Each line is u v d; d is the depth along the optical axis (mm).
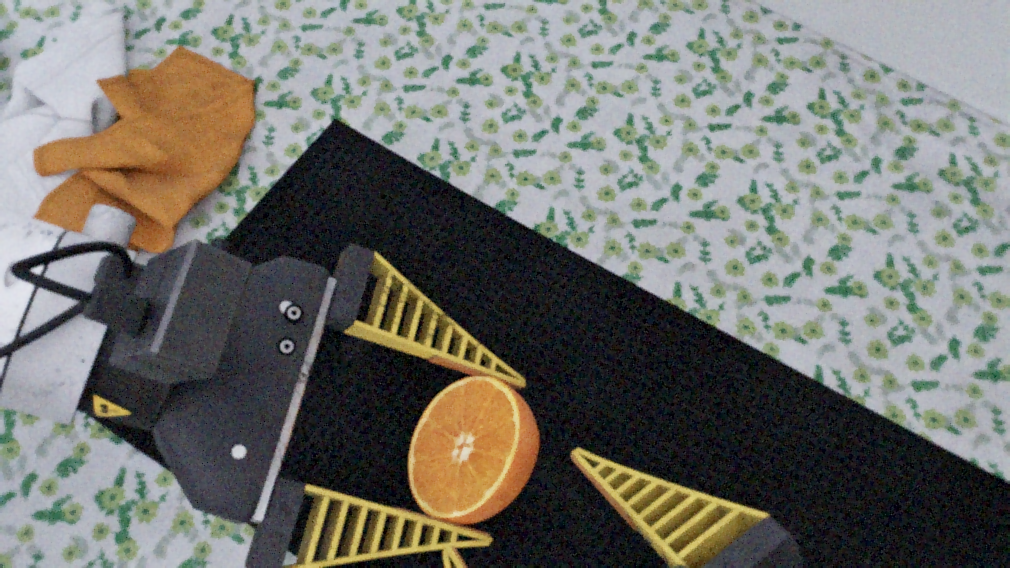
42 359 352
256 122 853
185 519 683
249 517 388
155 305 313
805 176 821
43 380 355
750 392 723
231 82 873
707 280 773
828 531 673
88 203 785
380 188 815
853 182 817
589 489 688
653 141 840
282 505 396
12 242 355
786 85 869
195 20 912
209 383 389
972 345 743
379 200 810
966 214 801
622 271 777
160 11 918
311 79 877
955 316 755
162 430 380
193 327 307
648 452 701
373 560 665
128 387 369
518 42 897
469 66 883
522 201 811
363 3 922
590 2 920
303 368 418
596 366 734
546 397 722
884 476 691
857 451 700
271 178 824
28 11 919
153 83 869
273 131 849
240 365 395
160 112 832
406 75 879
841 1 855
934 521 676
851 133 842
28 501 690
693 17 909
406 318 455
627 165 828
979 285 768
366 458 700
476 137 844
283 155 836
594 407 718
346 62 886
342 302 428
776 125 847
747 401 719
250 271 323
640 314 755
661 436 707
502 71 880
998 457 700
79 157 790
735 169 825
